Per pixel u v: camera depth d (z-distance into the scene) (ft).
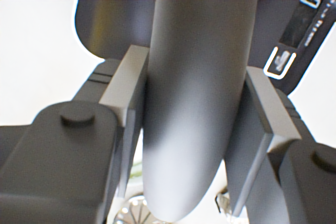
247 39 0.187
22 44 0.889
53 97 0.982
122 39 0.860
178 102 0.192
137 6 0.822
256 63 0.953
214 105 0.192
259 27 0.897
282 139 0.176
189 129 0.200
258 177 0.188
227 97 0.194
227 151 0.256
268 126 0.182
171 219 0.308
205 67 0.179
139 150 1.096
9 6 0.835
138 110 0.193
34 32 0.877
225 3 0.167
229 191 0.228
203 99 0.188
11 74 0.928
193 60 0.178
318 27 0.922
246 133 0.212
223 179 1.259
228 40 0.175
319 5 0.900
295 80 1.004
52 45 0.901
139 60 0.238
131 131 0.180
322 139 1.224
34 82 0.949
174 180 0.233
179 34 0.177
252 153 0.192
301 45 0.943
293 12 0.888
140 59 0.241
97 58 0.878
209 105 0.191
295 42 0.947
